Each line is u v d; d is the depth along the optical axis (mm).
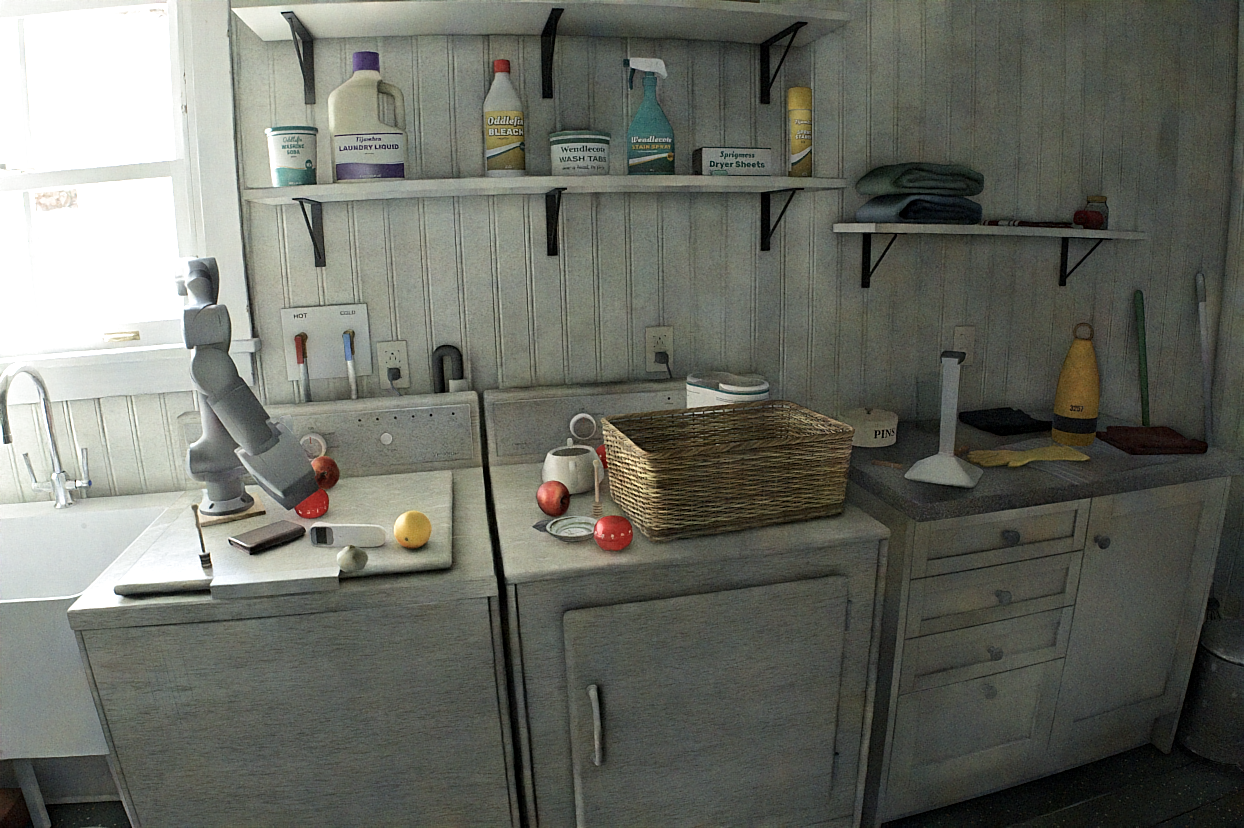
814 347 2053
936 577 1610
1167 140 2183
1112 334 2290
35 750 1237
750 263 1958
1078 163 2122
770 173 1773
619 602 1293
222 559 1212
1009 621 1694
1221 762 1882
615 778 1336
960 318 2141
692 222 1899
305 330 1733
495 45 1693
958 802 1890
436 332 1815
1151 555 1778
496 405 1764
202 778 1178
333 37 1598
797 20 1606
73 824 1749
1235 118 2232
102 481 1697
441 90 1689
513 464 1808
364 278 1746
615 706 1300
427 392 1842
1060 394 1881
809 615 1350
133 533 1628
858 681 1455
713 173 1695
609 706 1298
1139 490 1706
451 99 1699
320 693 1194
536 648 1277
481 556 1292
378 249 1739
